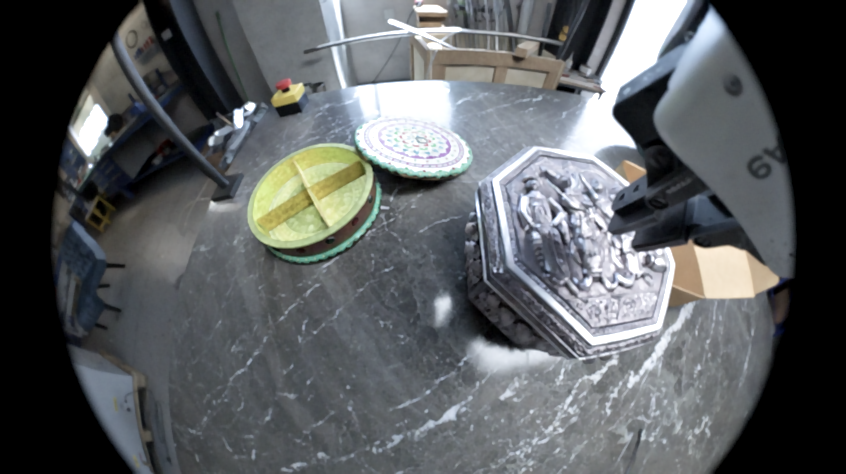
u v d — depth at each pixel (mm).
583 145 373
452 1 872
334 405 173
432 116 397
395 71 1730
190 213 1238
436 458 150
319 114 414
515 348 201
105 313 702
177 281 963
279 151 354
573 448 143
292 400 171
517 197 149
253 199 238
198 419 137
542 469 136
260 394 169
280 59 1016
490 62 792
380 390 182
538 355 196
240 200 297
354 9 1147
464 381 187
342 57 1285
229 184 301
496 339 206
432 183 307
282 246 205
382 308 222
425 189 301
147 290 903
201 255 247
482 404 175
